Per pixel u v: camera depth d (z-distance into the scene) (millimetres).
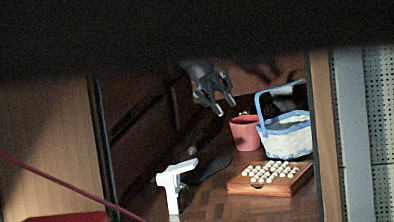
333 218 2862
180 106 3855
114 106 3257
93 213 1823
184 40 388
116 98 3275
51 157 2520
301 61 3826
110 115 3224
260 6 383
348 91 2739
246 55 388
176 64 391
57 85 2565
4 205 2294
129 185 3353
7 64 395
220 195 3338
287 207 3185
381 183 2844
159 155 3689
